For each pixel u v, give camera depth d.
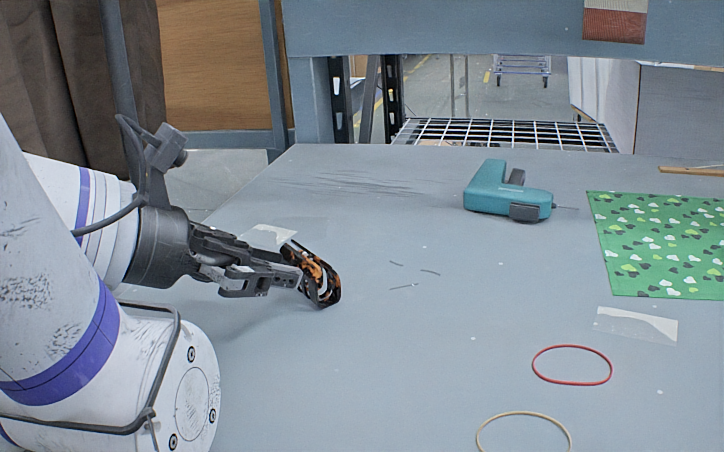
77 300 0.245
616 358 0.448
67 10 0.824
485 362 0.463
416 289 0.578
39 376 0.237
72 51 0.854
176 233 0.444
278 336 0.518
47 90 0.795
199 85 1.202
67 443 0.278
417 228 0.708
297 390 0.448
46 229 0.224
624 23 0.737
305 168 0.950
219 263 0.468
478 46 0.920
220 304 0.575
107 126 0.951
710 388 0.396
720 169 0.841
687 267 0.567
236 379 0.464
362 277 0.607
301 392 0.445
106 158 0.966
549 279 0.574
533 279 0.577
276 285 0.519
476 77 6.161
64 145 0.891
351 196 0.820
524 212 0.688
